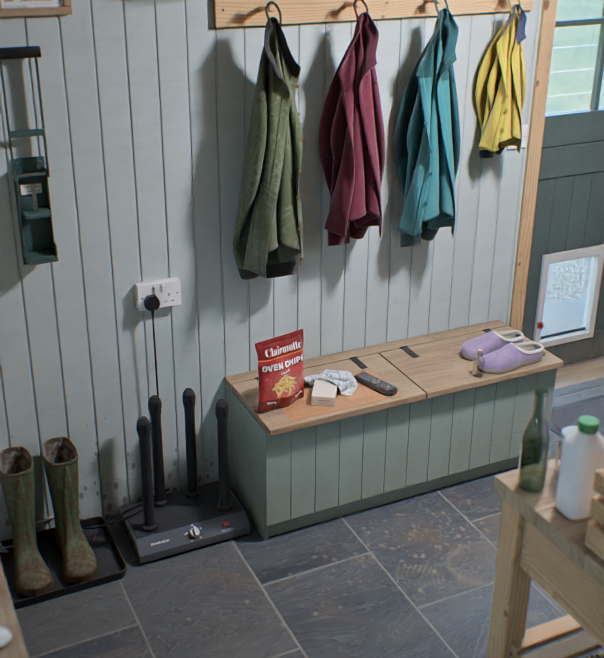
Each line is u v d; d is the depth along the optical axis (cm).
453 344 375.1
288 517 337.0
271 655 289.4
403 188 350.8
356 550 334.2
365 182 326.1
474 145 360.3
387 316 372.1
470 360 362.8
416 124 332.2
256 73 312.7
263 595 313.1
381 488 351.2
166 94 302.3
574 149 415.2
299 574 322.8
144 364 333.8
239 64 309.1
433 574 323.4
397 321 374.9
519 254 387.3
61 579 318.9
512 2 342.3
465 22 339.4
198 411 350.4
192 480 344.7
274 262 331.7
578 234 435.3
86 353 322.8
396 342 376.1
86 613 305.1
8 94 282.2
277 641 294.6
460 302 385.3
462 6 334.2
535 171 375.3
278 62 299.2
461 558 331.0
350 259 354.8
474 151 361.3
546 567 210.3
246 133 318.9
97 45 288.0
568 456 199.1
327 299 356.9
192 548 332.0
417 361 361.6
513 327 400.5
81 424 331.7
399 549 335.0
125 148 303.0
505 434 368.9
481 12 338.4
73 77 288.4
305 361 360.5
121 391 333.9
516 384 361.9
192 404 332.7
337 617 304.3
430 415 348.6
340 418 326.8
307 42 316.3
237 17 301.1
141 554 324.2
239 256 326.3
